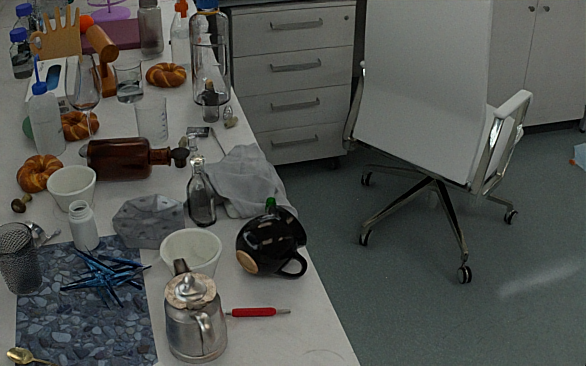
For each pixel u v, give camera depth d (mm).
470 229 2541
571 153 3042
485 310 2161
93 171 1177
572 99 3048
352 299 2219
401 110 2125
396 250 2436
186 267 892
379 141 2203
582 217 2602
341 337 930
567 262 2360
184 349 863
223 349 899
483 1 1699
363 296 2231
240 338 926
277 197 1212
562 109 3066
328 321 957
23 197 1169
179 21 1988
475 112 1931
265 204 1152
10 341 890
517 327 2085
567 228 2539
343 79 2601
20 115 1483
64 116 1404
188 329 842
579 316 2111
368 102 2204
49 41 1641
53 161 1254
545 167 2929
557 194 2745
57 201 1140
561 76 2936
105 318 946
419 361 1978
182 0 1547
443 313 2156
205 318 799
